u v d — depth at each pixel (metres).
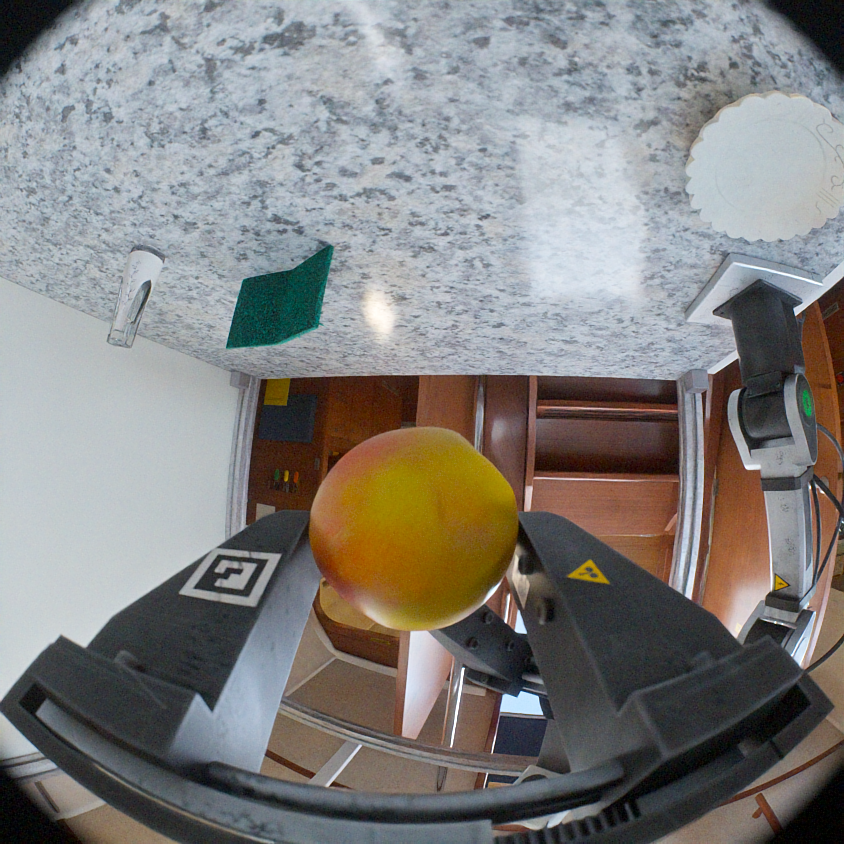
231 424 0.838
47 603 0.317
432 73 0.133
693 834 0.263
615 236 0.255
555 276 0.339
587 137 0.162
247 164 0.200
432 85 0.142
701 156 0.126
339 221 0.280
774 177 0.115
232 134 0.168
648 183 0.185
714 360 0.470
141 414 0.576
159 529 0.609
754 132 0.093
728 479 1.134
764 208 0.144
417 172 0.219
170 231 0.267
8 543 0.268
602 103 0.132
